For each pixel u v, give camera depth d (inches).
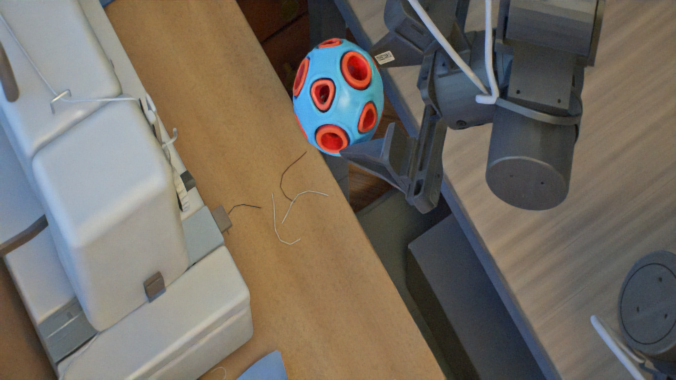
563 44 43.68
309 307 57.80
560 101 44.41
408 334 57.32
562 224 59.56
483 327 78.32
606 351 57.56
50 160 47.27
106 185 46.91
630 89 61.74
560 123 44.30
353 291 58.01
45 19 49.19
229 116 60.93
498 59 46.42
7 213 55.74
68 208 46.64
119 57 58.11
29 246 55.23
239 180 59.86
